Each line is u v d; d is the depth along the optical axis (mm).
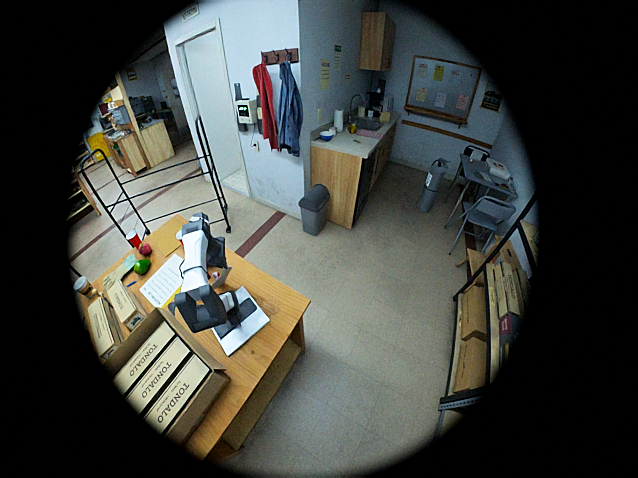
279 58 1379
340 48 1749
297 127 1647
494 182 1668
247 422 903
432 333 1384
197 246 491
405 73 2602
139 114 6052
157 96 6557
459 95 2321
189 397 477
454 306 1522
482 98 2149
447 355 1242
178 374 519
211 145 2885
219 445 731
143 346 576
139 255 1043
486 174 1792
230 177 3353
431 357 1253
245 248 2143
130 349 564
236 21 1342
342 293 1717
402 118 3055
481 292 1282
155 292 862
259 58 1479
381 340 1396
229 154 3243
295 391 1178
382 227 2305
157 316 656
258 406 969
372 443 917
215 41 2345
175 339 602
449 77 2263
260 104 1759
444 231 2211
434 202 2648
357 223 2371
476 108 2278
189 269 440
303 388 1191
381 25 1836
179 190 3158
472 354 995
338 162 1872
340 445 928
